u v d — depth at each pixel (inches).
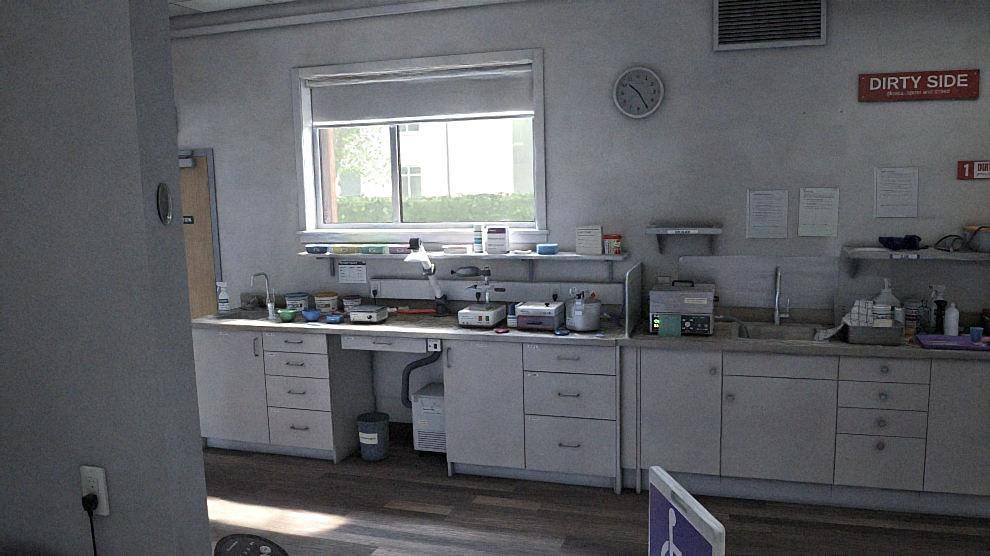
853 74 166.61
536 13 186.05
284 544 150.61
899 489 156.36
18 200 66.50
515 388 174.98
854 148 168.65
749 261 178.76
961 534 145.58
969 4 157.72
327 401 190.80
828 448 157.21
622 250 187.69
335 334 192.38
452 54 193.95
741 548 144.17
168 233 65.20
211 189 221.04
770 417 159.98
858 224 170.55
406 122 203.90
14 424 70.50
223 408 201.01
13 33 64.18
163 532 66.55
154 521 66.70
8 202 66.91
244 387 197.98
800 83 170.20
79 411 67.64
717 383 162.40
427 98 201.53
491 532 154.13
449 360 179.04
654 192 183.42
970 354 145.14
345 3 200.92
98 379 66.40
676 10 176.11
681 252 183.42
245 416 199.17
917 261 167.82
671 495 66.48
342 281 212.42
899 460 153.22
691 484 169.70
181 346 66.98
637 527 154.48
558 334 170.16
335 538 152.89
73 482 69.13
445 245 201.69
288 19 204.89
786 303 177.50
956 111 161.36
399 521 160.11
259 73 211.61
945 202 164.47
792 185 173.72
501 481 180.21
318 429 192.77
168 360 65.44
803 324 175.47
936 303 160.58
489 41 190.57
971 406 147.72
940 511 154.43
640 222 185.42
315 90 211.39
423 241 202.93
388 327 185.49
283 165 213.23
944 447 150.25
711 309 164.71
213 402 201.76
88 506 67.23
